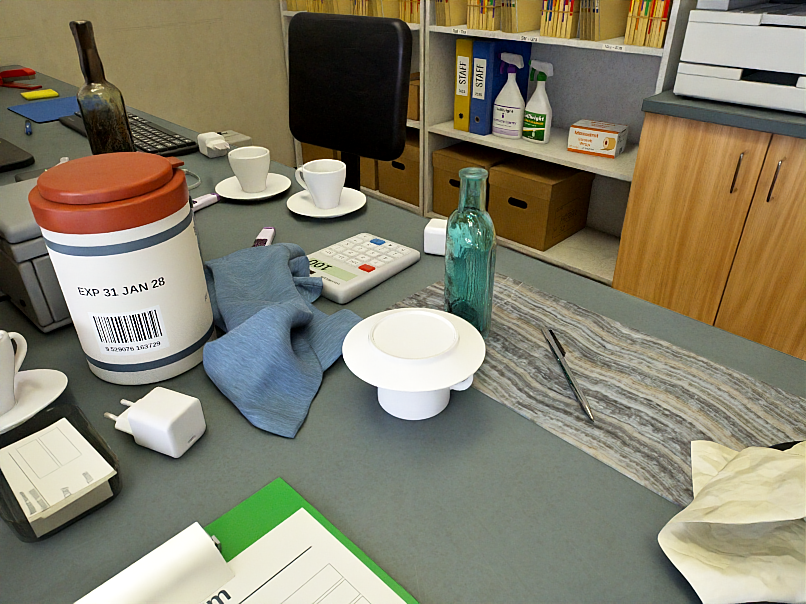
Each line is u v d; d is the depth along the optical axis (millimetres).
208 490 436
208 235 825
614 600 360
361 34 1446
